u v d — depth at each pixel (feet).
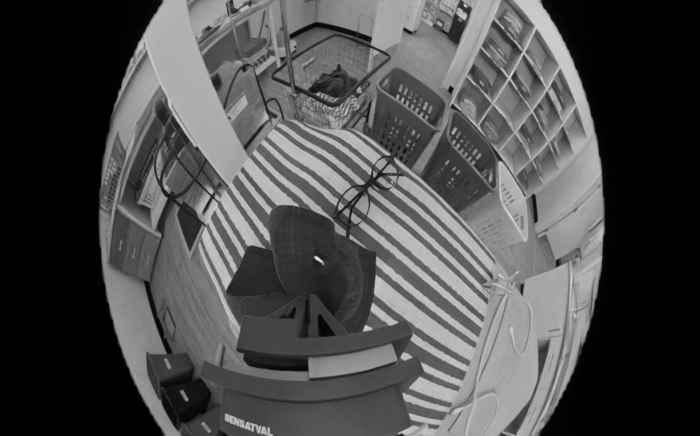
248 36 4.374
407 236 0.819
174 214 3.274
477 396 0.534
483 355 0.623
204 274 3.028
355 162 0.912
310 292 0.395
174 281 2.694
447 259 0.804
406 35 8.323
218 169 0.995
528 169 4.878
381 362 0.191
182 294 2.674
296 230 0.385
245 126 1.551
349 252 0.542
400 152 3.393
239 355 2.637
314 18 6.844
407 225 0.837
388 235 0.811
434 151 3.400
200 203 1.323
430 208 0.874
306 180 0.853
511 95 3.748
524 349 0.598
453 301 0.738
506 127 4.654
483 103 5.090
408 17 7.433
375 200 0.858
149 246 2.177
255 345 0.174
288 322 0.218
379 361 0.192
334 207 0.825
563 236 2.659
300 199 0.819
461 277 0.781
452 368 0.623
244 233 0.790
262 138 1.773
